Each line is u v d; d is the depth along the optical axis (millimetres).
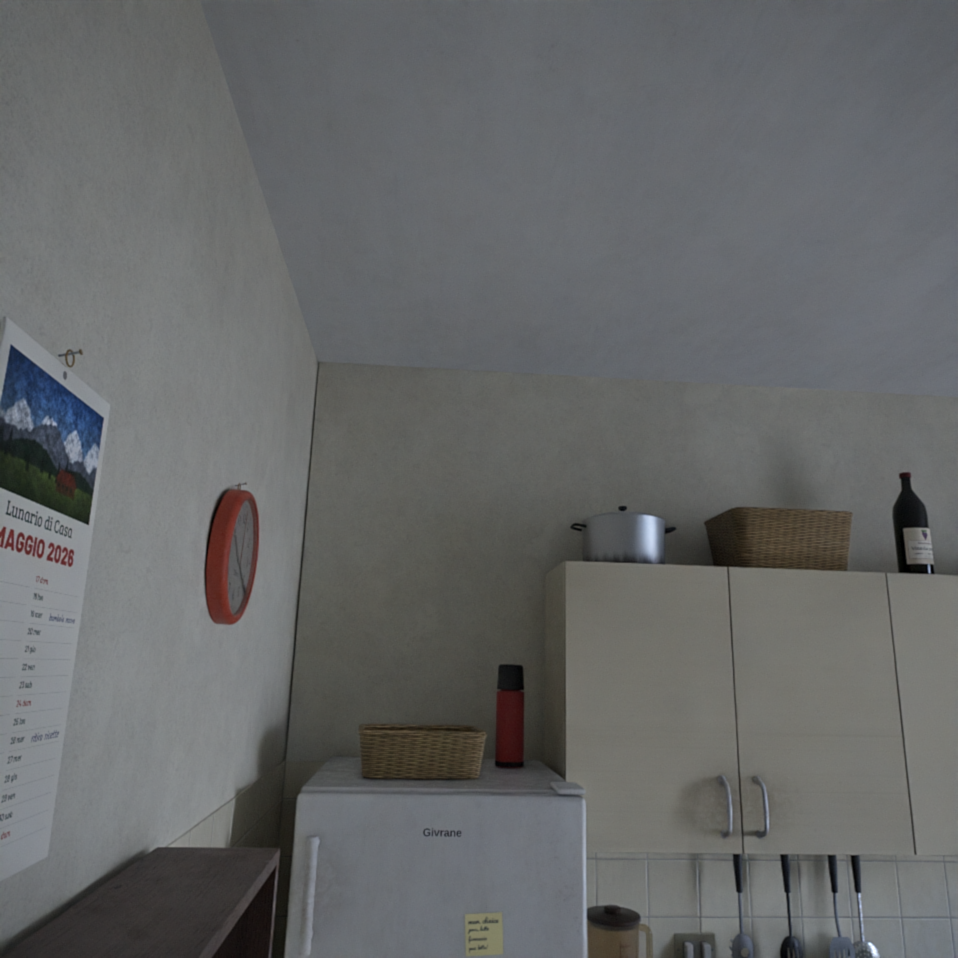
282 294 1845
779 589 2055
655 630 2000
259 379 1637
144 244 956
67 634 753
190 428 1175
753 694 1980
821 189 1528
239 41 1201
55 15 713
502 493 2413
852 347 2257
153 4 950
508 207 1615
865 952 2110
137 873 925
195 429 1201
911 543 2258
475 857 1538
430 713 2233
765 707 1975
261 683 1803
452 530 2371
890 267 1811
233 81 1284
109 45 830
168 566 1102
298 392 2133
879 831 1923
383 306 2077
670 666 1981
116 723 935
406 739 1750
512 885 1531
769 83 1257
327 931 1484
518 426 2472
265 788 1886
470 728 1967
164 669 1105
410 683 2249
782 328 2145
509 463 2439
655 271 1858
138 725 1010
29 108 675
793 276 1864
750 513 2139
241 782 1638
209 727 1362
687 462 2490
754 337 2207
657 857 2184
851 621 2049
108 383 867
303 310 2114
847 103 1297
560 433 2478
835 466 2529
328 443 2407
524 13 1136
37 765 702
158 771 1098
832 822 1919
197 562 1244
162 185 1009
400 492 2387
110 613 902
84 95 778
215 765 1415
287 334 1932
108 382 867
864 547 2468
